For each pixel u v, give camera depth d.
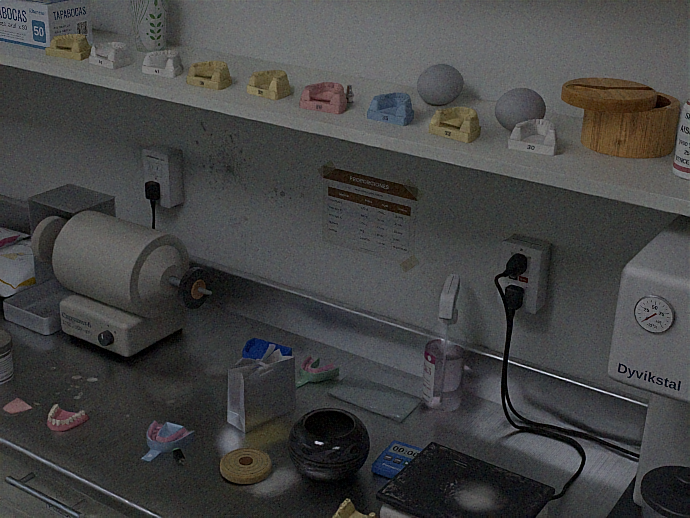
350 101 1.613
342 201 1.882
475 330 1.810
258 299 2.036
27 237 2.393
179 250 1.909
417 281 1.847
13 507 1.767
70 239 1.898
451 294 1.681
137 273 1.827
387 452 1.615
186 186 2.096
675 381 1.219
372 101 1.527
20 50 1.898
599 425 1.690
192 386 1.819
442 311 1.680
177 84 1.696
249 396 1.671
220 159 2.019
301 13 1.799
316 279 1.980
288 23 1.822
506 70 1.616
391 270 1.871
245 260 2.070
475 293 1.785
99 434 1.673
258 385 1.684
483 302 1.782
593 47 1.525
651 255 1.237
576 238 1.642
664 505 1.296
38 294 2.096
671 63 1.469
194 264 2.106
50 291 2.122
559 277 1.682
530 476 1.597
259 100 1.617
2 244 2.282
